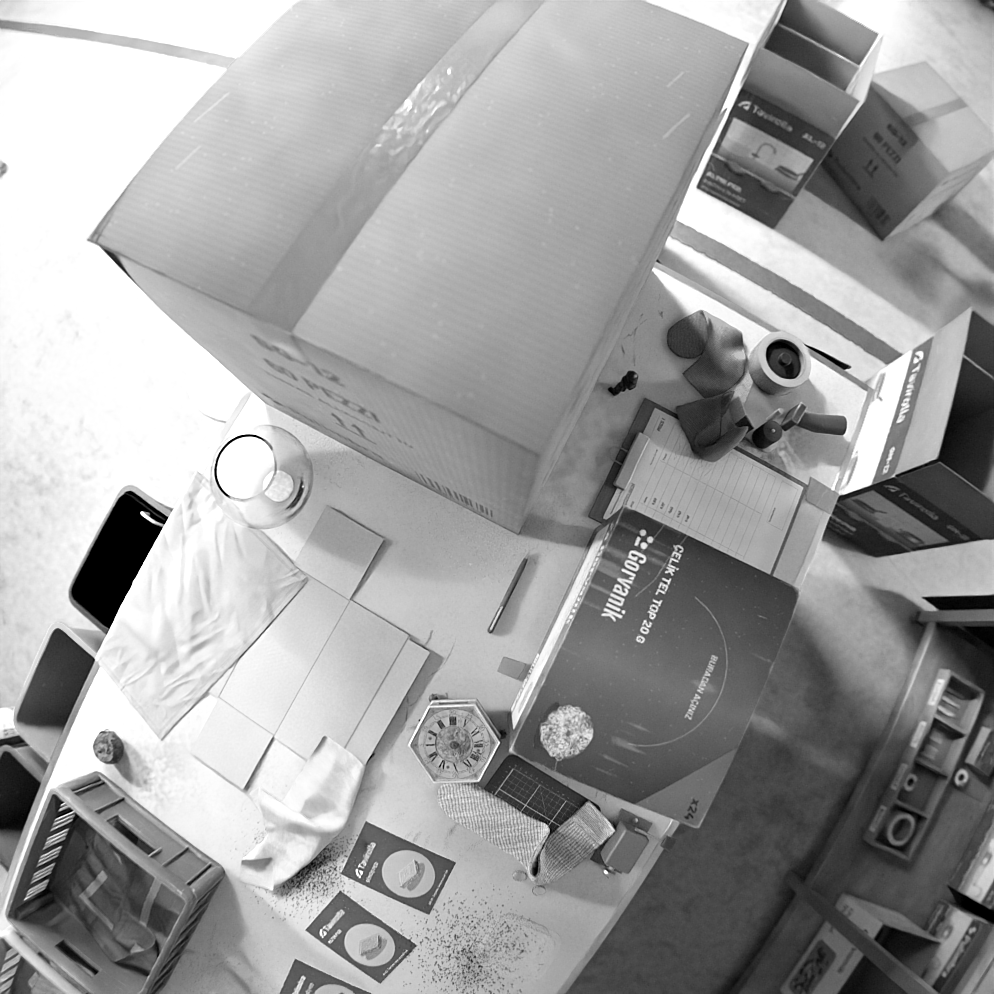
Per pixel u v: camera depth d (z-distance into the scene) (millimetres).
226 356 725
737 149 1849
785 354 943
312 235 475
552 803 864
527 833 851
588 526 949
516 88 506
